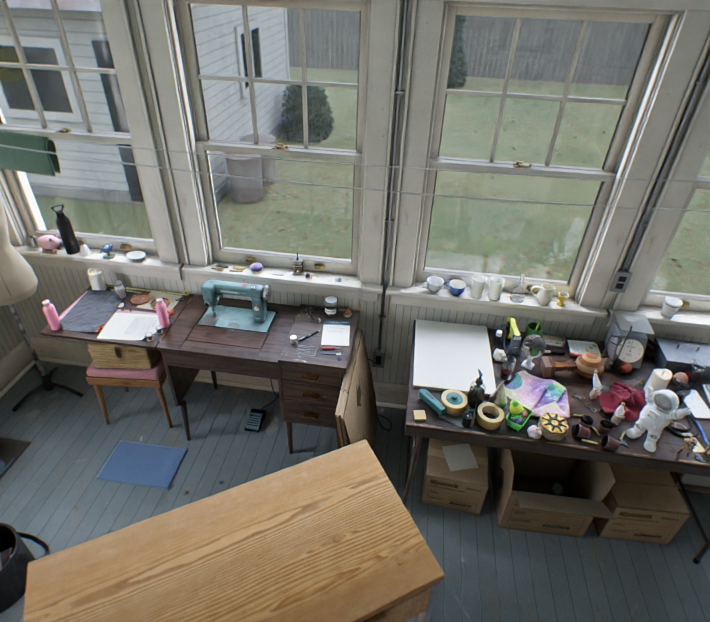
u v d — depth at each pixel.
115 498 2.557
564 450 2.010
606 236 2.266
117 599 1.263
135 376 2.697
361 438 2.446
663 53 1.852
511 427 2.066
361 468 1.604
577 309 2.472
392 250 2.505
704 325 2.402
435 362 2.364
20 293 2.635
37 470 2.682
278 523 1.442
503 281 2.489
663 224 2.193
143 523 1.432
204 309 2.693
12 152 1.778
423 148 2.164
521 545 2.406
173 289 2.881
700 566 2.343
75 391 3.100
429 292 2.565
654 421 1.926
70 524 2.436
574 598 2.212
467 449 2.558
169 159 2.386
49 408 3.043
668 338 2.453
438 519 2.506
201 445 2.844
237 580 1.309
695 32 1.774
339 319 2.620
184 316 2.637
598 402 2.200
